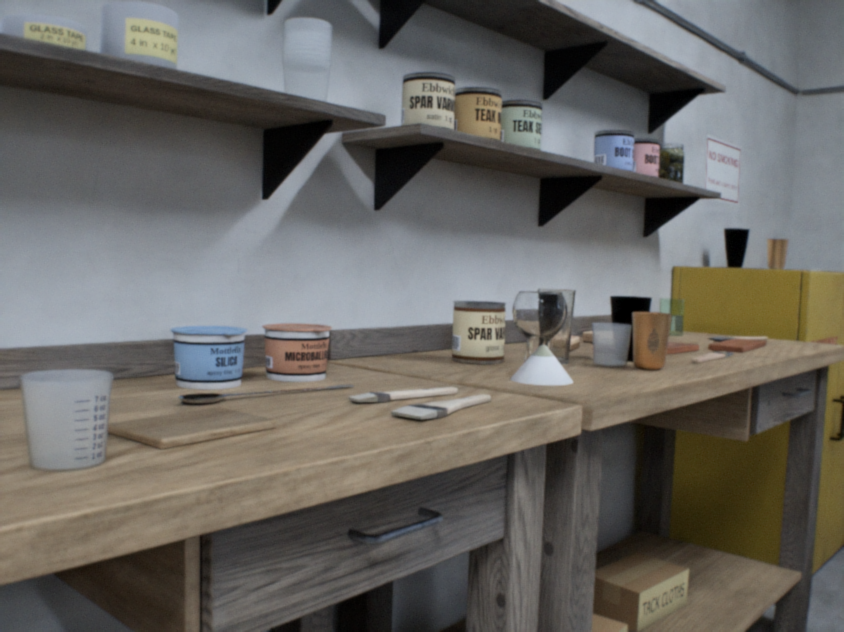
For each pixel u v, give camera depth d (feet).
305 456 2.667
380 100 5.503
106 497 2.132
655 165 7.483
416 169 5.221
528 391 4.202
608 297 8.089
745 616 6.560
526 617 3.849
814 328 8.364
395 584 5.977
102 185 4.064
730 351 6.599
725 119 10.069
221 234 4.625
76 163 3.953
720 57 9.832
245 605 2.624
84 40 3.437
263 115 4.302
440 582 6.381
